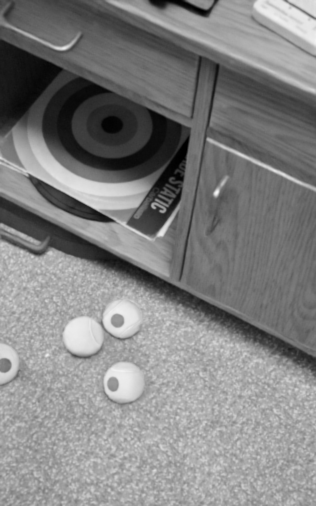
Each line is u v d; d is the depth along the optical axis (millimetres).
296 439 1367
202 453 1346
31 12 931
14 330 1427
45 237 1468
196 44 819
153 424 1364
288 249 1064
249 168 964
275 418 1381
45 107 1431
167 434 1357
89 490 1308
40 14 925
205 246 1166
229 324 1456
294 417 1384
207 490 1319
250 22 828
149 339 1434
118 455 1337
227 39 816
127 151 1399
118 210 1343
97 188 1361
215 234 1125
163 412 1374
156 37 859
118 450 1340
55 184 1359
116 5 832
